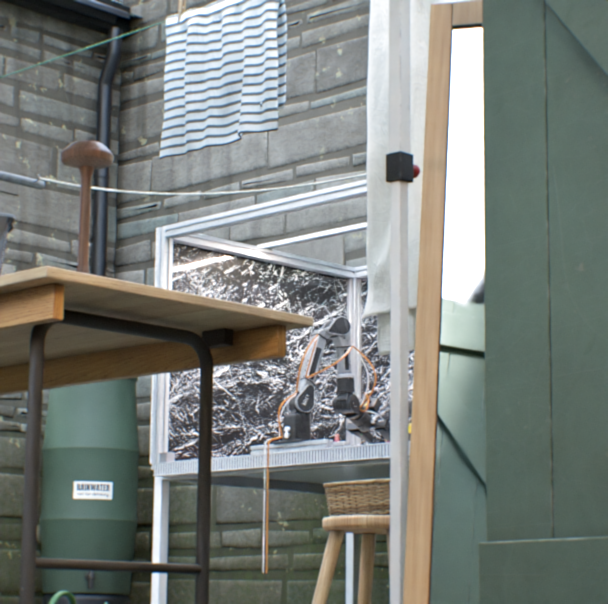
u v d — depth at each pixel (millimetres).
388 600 6617
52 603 6482
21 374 3579
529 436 2159
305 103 7327
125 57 8227
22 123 7778
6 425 7501
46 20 7948
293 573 6987
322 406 6527
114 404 7220
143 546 7624
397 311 3135
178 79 4544
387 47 4013
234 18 4420
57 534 7103
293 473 5980
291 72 7406
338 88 7210
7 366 3617
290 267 6500
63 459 7150
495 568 2144
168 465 5791
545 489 2125
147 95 8071
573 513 2082
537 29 2238
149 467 7680
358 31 7177
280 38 4331
